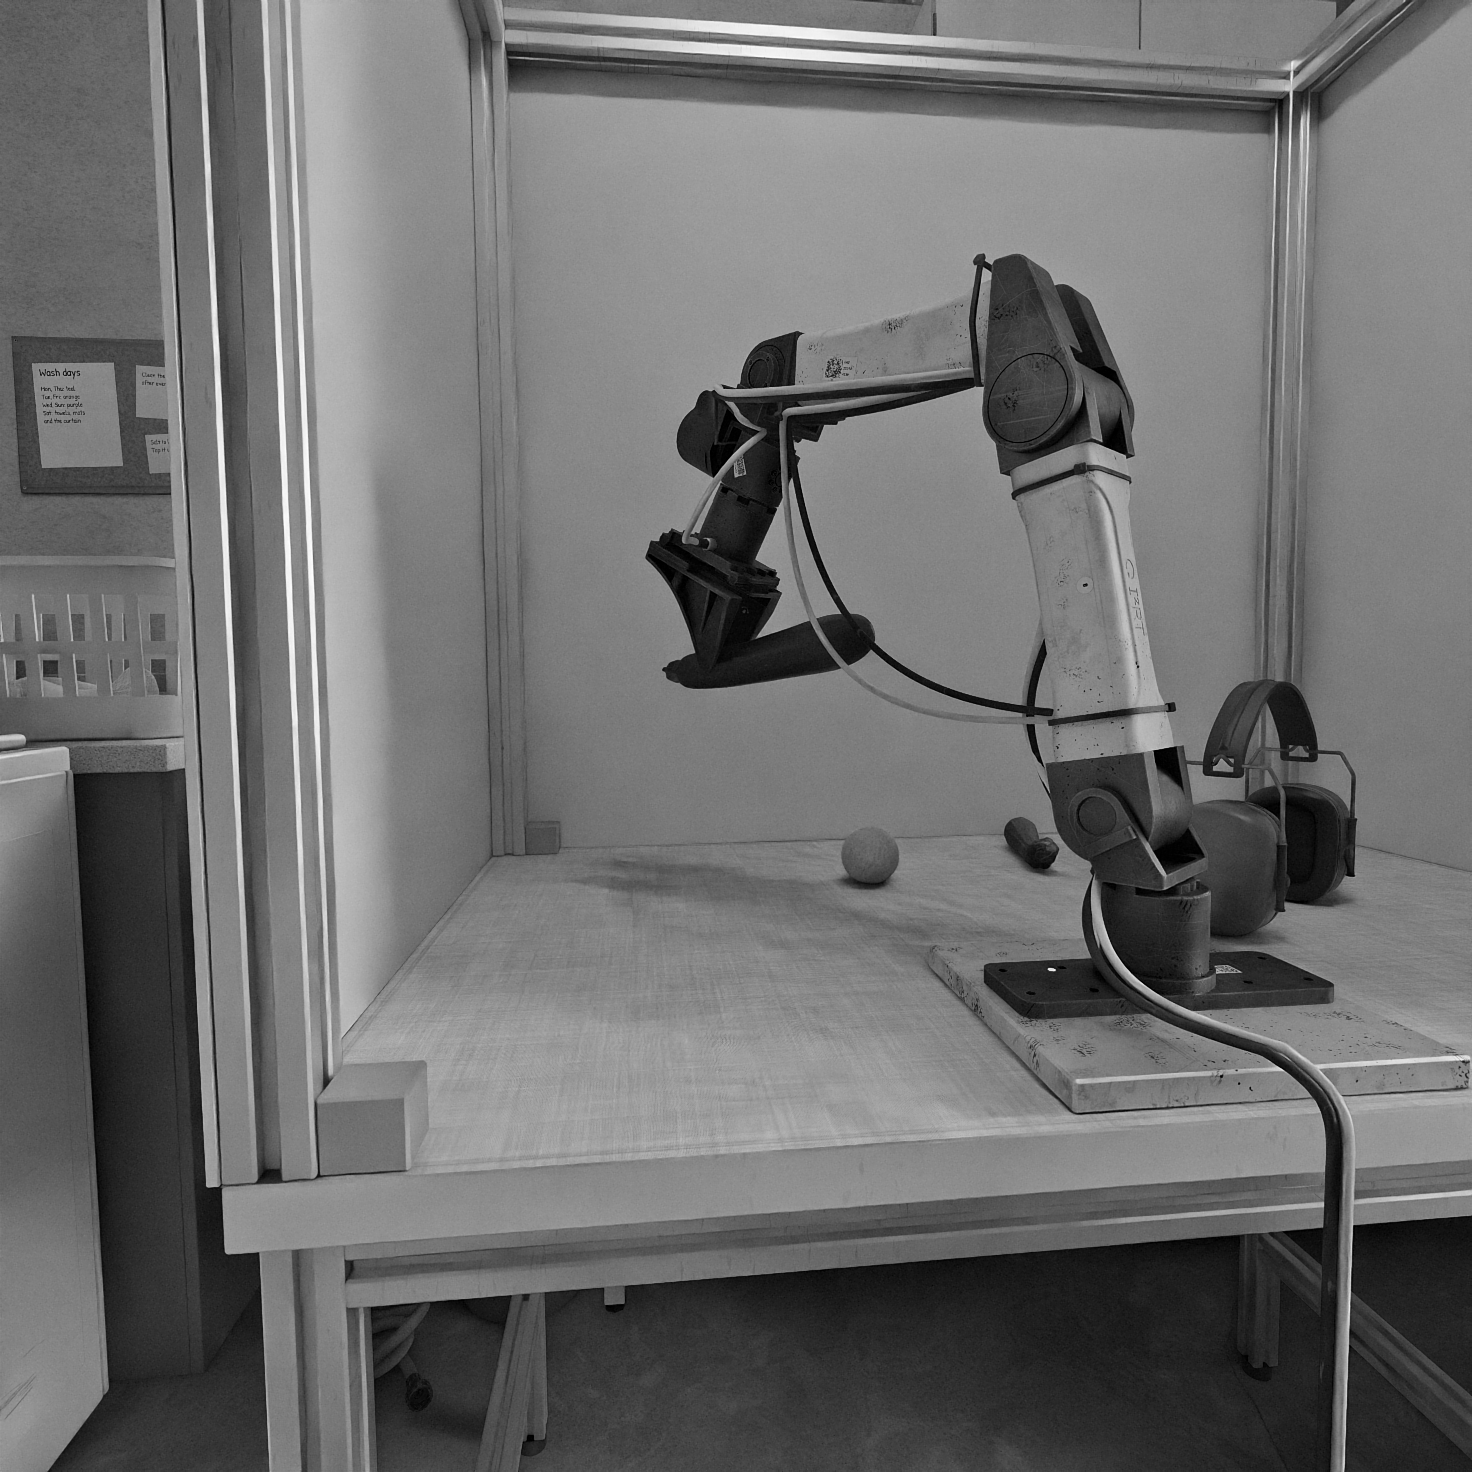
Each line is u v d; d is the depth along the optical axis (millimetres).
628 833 1113
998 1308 1348
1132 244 1135
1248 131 1141
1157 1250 1479
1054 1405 1169
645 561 1094
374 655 605
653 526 1093
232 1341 1298
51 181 1667
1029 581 1148
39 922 1051
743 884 905
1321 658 1120
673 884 908
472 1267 402
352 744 556
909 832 1152
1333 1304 398
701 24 1023
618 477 1084
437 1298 398
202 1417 1165
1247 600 1181
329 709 516
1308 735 809
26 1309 1019
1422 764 978
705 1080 469
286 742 366
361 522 582
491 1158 395
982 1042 513
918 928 743
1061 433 531
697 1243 417
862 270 1100
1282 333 1125
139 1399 1195
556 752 1097
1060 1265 1444
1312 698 1137
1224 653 1183
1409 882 882
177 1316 1230
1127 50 1078
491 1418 905
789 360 692
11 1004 1003
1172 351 1149
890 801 1146
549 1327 1319
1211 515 1169
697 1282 1413
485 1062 494
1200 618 1176
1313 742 809
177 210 349
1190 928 512
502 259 1016
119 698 1231
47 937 1065
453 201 898
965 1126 419
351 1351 401
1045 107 1112
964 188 1107
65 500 1704
